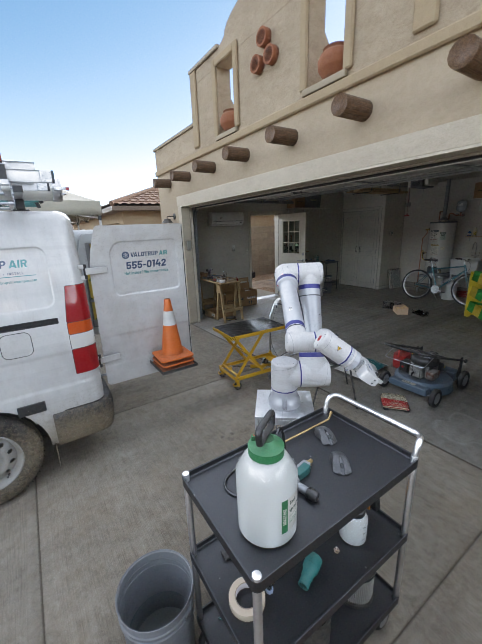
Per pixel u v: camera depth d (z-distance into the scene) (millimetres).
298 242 7335
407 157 2257
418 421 2793
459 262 6978
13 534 1889
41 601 1538
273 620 1004
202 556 1211
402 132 2260
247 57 3444
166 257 2508
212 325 5888
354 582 1101
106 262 2265
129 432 2814
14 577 1649
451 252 7281
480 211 6980
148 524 1916
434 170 3679
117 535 1855
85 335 2143
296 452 1242
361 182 4356
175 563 1384
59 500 2119
